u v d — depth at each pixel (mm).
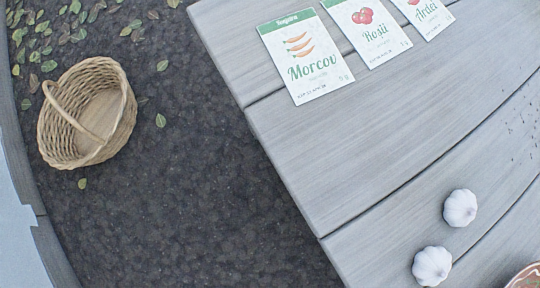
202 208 1064
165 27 1194
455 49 395
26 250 783
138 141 1101
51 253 909
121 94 1124
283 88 375
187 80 1152
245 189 1083
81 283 976
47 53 1156
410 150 363
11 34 1179
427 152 364
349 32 388
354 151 361
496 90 386
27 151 1065
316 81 373
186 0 1221
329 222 344
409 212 349
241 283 1015
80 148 1076
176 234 1041
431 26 397
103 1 1210
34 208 950
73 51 1164
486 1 420
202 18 388
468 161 364
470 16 409
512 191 357
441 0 412
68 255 996
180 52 1173
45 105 907
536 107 385
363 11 395
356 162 358
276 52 378
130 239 1028
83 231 1022
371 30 390
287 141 361
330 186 352
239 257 1035
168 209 1058
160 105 1130
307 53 379
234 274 1021
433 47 393
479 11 413
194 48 1178
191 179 1082
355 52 386
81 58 1159
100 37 1180
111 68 964
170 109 1128
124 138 1044
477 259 337
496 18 414
